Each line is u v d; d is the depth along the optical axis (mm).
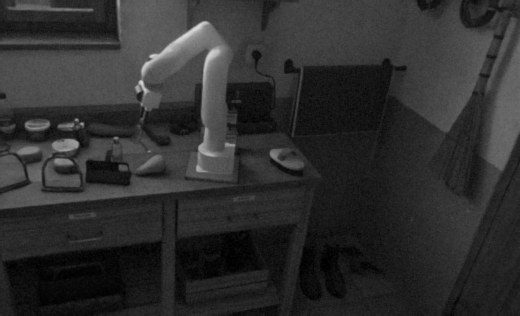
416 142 2382
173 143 2043
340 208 2907
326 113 2361
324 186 2771
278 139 2168
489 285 2016
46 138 1968
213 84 1569
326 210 2878
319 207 2847
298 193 1929
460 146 2009
